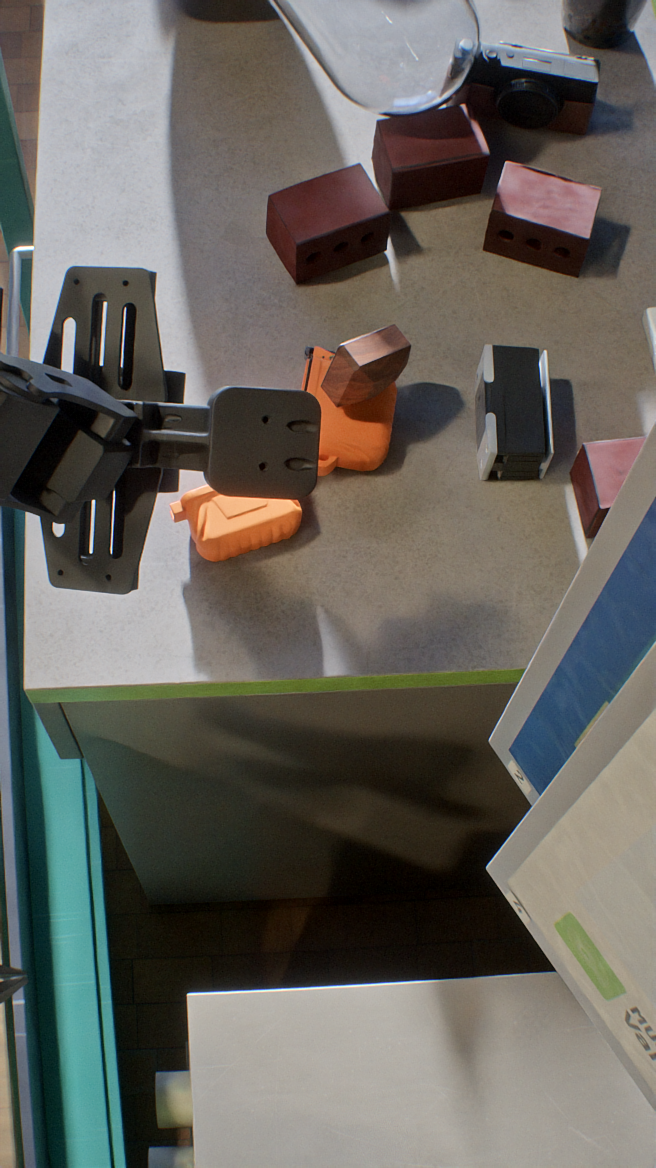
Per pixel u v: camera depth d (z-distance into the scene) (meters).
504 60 1.127
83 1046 1.630
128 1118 1.743
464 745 1.201
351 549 1.045
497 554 1.049
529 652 1.024
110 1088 1.628
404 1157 0.920
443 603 1.034
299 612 1.027
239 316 1.108
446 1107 0.933
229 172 1.154
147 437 0.654
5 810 1.620
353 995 0.956
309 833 1.483
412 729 1.145
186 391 1.083
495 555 1.049
